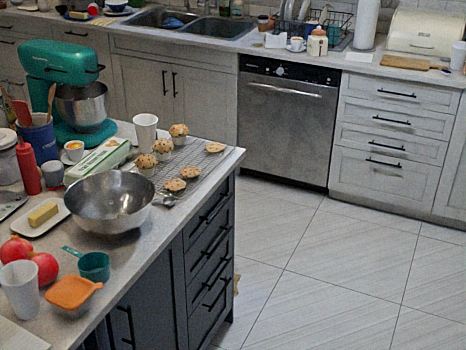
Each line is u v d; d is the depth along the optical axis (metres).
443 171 2.877
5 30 3.717
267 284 2.693
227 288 2.284
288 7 3.030
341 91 2.897
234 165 1.928
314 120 3.059
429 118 2.775
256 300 2.598
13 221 1.583
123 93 3.550
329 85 2.911
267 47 2.986
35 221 1.560
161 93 3.427
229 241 2.165
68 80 1.900
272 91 3.081
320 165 3.191
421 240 3.003
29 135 1.799
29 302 1.248
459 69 2.723
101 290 1.365
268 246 2.946
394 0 3.123
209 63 3.167
